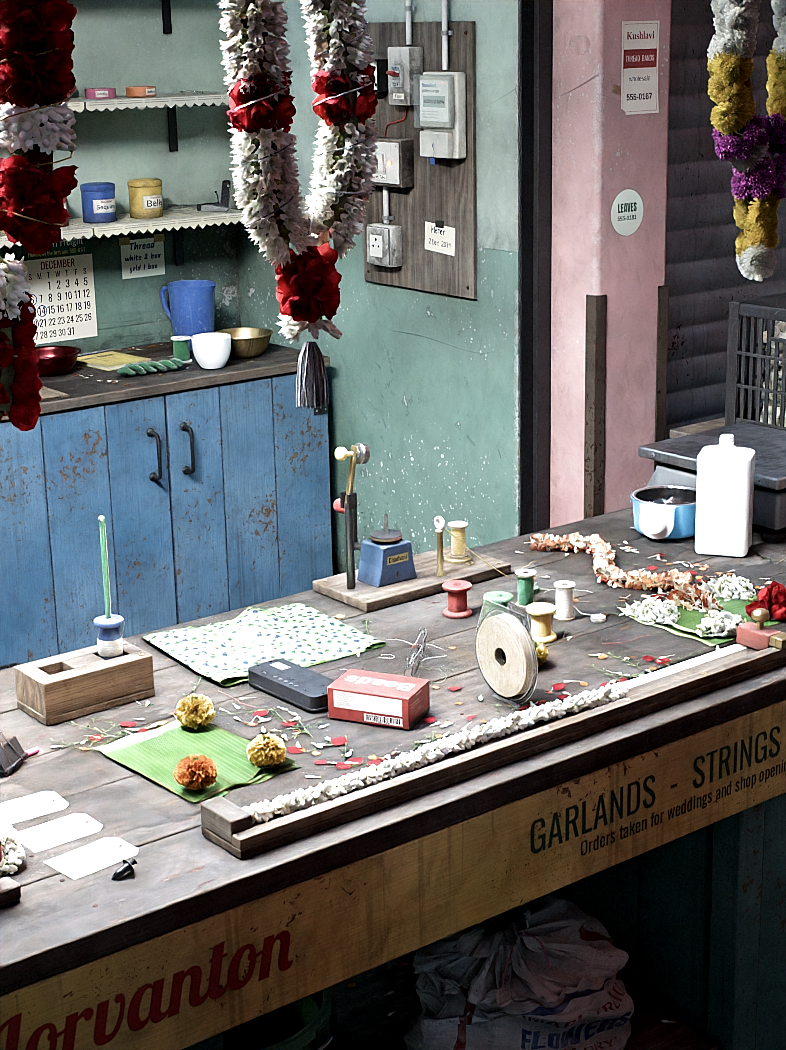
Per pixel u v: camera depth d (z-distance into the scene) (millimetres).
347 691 2360
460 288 4093
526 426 3982
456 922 2185
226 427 4349
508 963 2466
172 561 4333
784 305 3887
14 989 1802
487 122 3930
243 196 1777
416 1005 2782
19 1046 1816
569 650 2625
